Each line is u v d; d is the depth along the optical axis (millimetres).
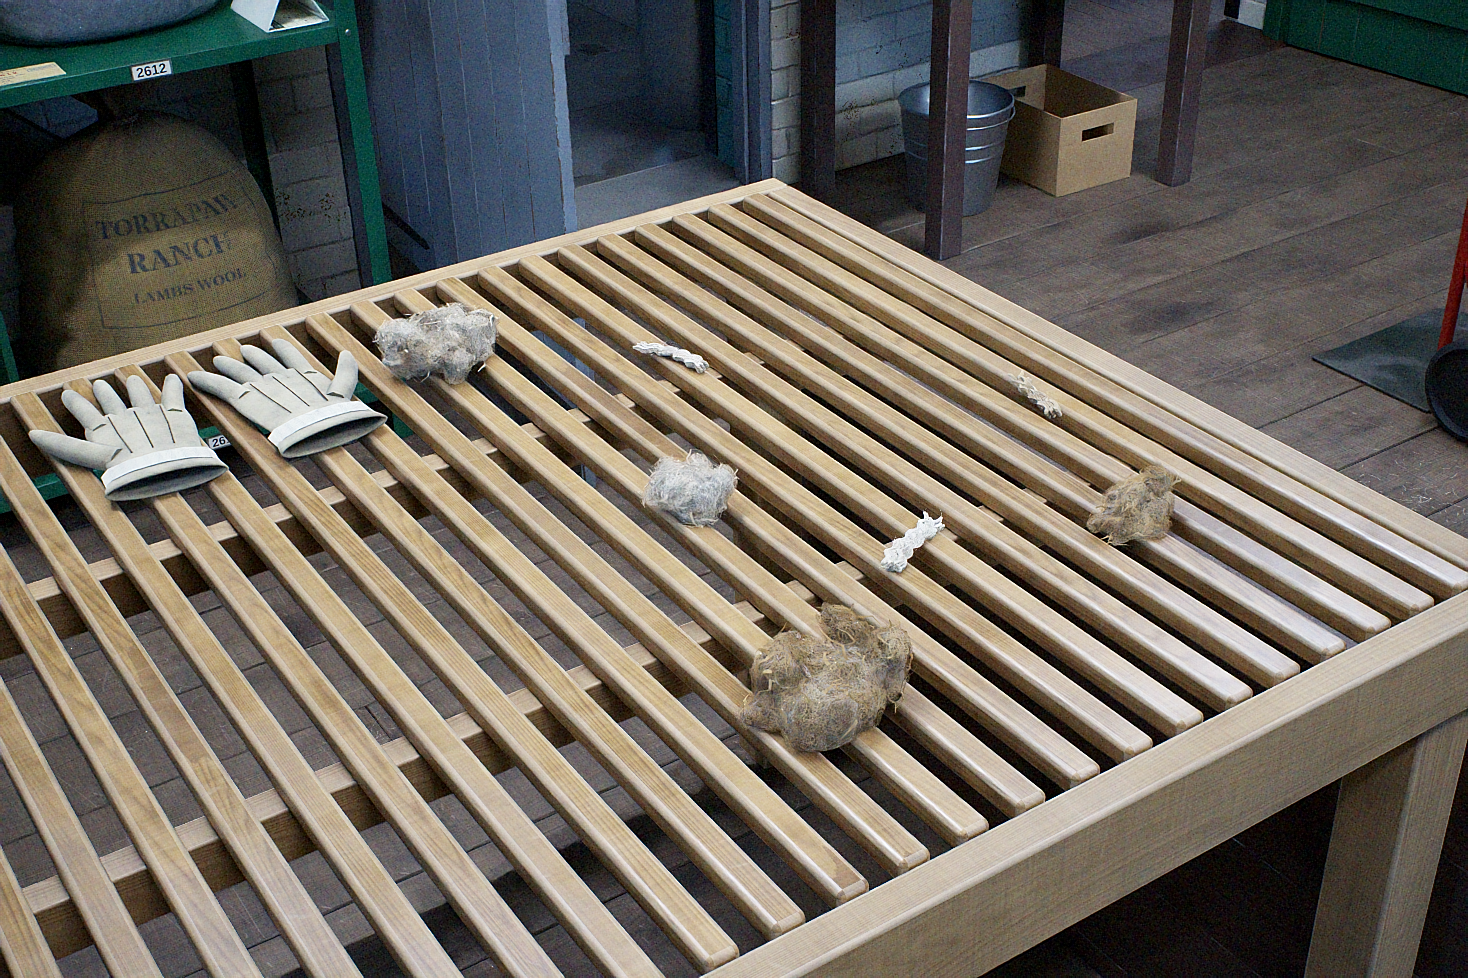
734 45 4410
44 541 1589
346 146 3843
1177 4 4277
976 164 4271
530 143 3042
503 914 1187
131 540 1587
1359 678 1388
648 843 2504
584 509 1619
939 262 4131
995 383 1830
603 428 1815
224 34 3035
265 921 2395
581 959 2323
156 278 3204
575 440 1722
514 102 3051
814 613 1469
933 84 3960
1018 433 1738
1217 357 3701
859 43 4489
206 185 3236
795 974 1144
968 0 3852
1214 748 1321
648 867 1222
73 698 1396
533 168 3062
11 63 2923
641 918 2383
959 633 1454
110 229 3145
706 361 1831
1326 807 1838
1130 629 1442
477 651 2896
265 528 1598
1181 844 1340
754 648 1430
